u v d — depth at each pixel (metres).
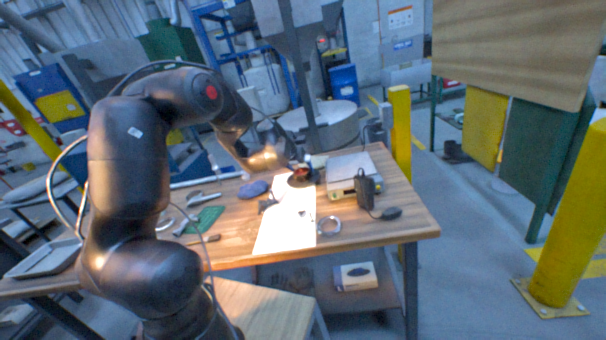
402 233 0.704
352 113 1.928
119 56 1.786
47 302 1.056
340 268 1.378
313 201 0.947
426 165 2.557
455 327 1.213
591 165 0.826
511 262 1.434
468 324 1.211
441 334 1.201
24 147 7.868
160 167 0.391
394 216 0.755
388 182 0.945
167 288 0.328
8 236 1.651
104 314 1.824
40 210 4.191
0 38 6.236
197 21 4.302
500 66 1.450
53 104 6.058
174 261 0.345
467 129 2.009
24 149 7.906
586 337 1.063
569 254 1.002
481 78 1.643
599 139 0.784
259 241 0.817
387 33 5.992
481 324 1.198
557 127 1.208
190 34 5.595
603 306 1.145
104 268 0.358
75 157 2.128
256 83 5.108
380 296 1.245
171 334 0.416
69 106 6.075
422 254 1.625
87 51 1.710
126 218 0.361
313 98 1.950
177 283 0.337
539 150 1.342
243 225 0.925
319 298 1.316
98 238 0.367
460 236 1.678
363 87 6.669
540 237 1.528
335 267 1.392
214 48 6.248
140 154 0.362
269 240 0.810
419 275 1.500
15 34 6.202
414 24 5.882
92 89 1.720
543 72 1.178
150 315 0.349
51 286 0.877
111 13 5.900
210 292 0.424
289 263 1.581
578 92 1.034
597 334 1.063
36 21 6.022
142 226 0.418
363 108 4.944
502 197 1.902
